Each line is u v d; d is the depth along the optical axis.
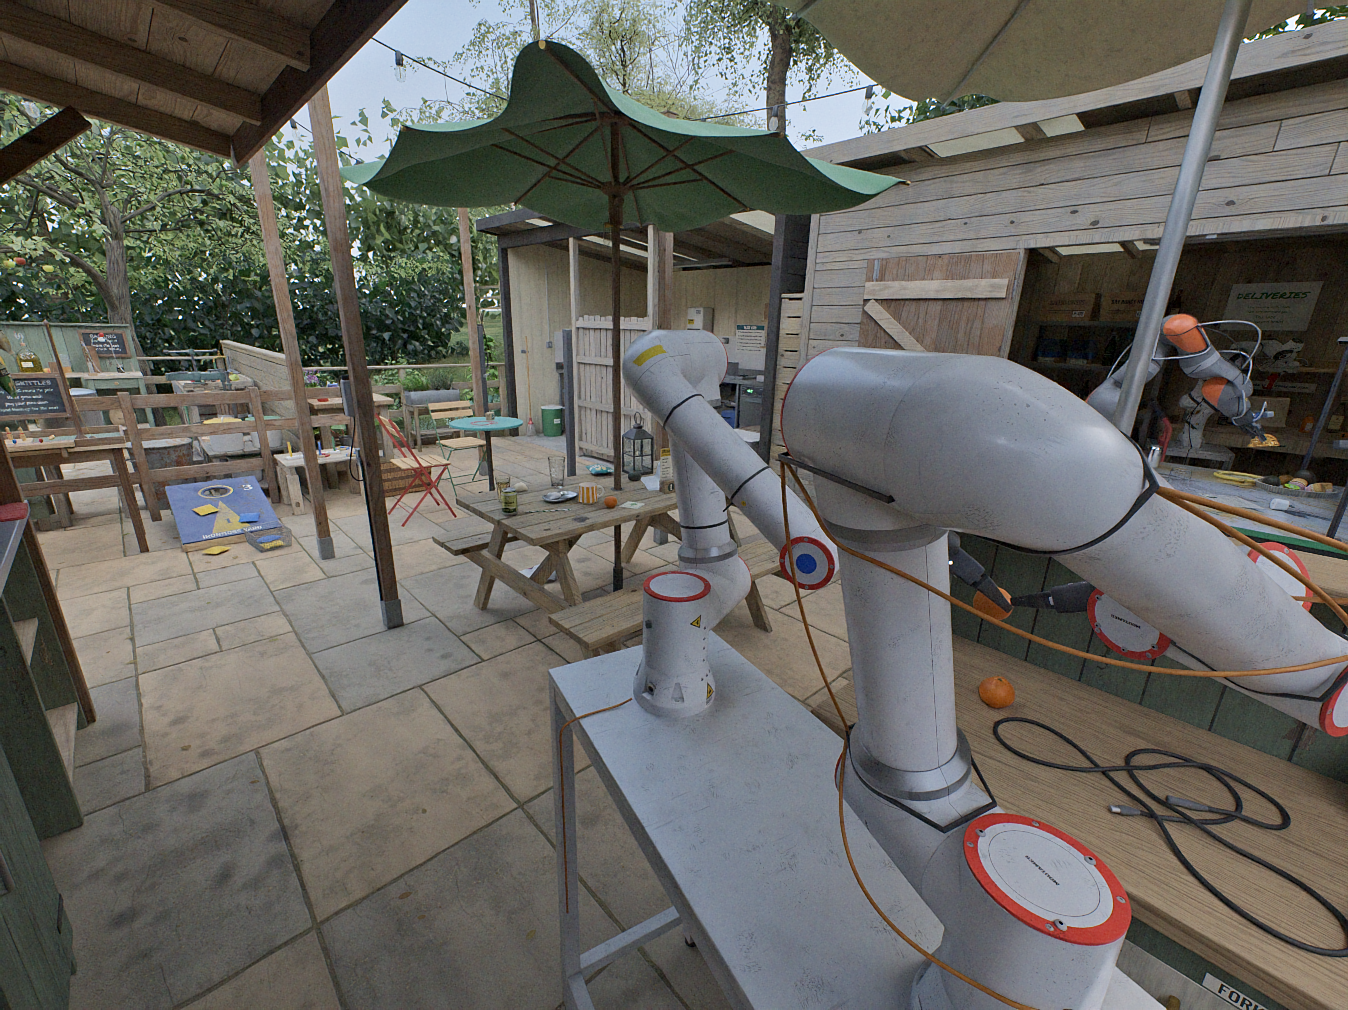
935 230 3.578
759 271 7.484
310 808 1.925
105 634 2.932
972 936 0.483
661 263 3.722
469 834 1.843
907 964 0.612
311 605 3.267
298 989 1.414
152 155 7.860
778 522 0.822
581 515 2.557
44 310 7.922
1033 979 0.449
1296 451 4.351
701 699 0.993
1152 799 0.861
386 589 2.980
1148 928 0.727
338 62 1.293
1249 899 0.715
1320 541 0.320
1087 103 2.785
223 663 2.708
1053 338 5.801
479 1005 1.387
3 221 15.452
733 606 1.088
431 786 2.024
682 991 1.425
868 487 0.417
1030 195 3.195
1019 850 0.500
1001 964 0.462
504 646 2.898
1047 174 3.123
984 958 0.474
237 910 1.598
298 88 1.514
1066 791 0.871
